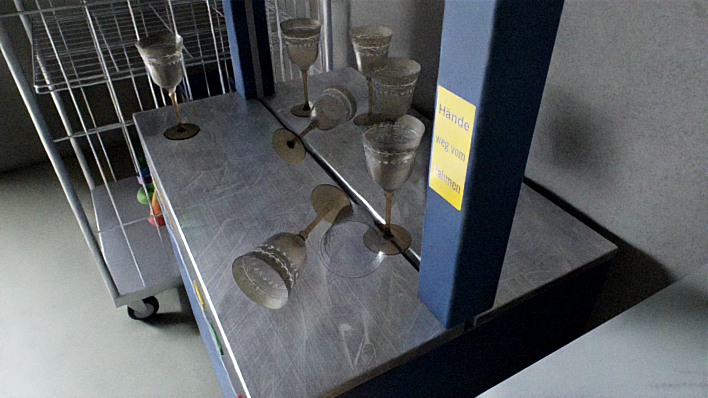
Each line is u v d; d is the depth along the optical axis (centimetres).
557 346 84.0
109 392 144.0
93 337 160.1
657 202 72.5
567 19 76.7
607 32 71.5
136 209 188.4
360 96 119.6
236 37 109.1
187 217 81.6
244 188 88.3
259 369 58.0
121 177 236.7
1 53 216.6
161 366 151.0
